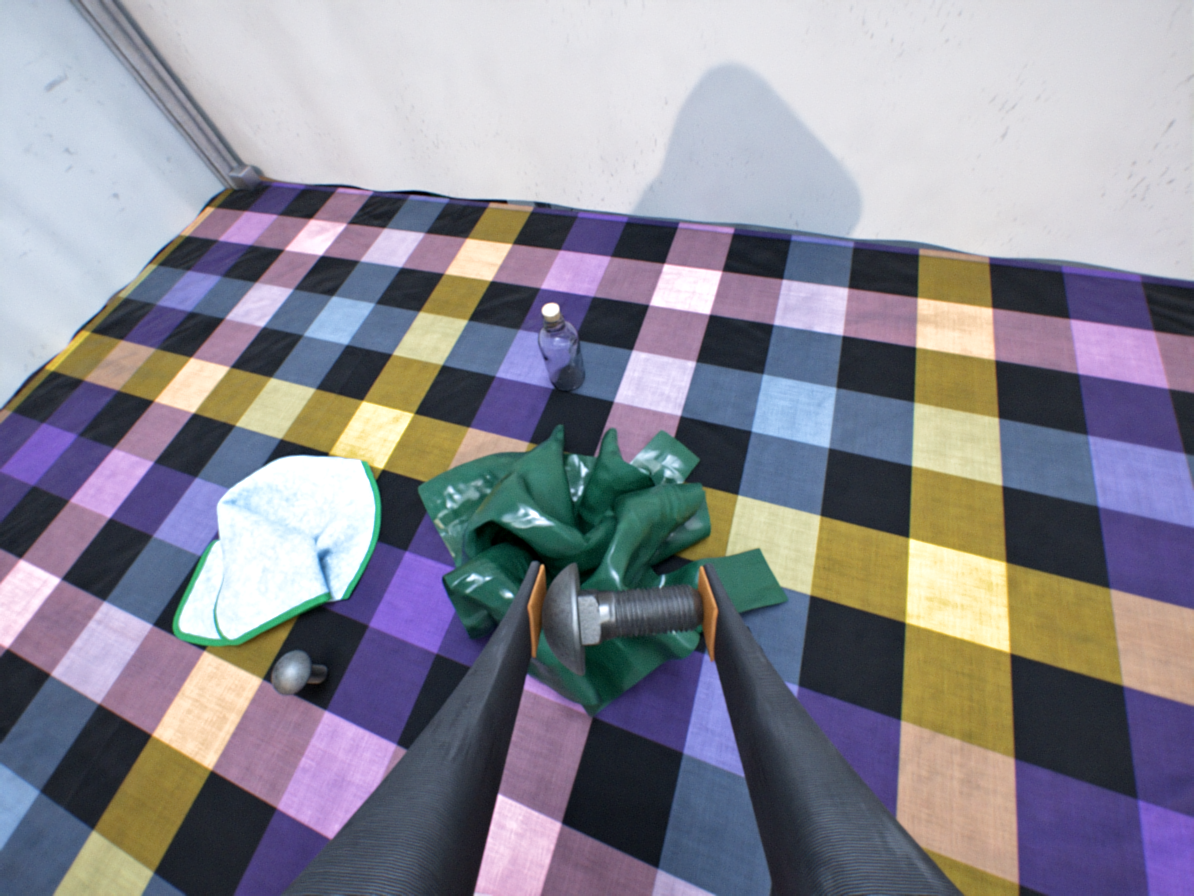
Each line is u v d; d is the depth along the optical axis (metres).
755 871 0.290
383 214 0.676
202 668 0.395
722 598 0.121
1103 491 0.369
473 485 0.417
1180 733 0.293
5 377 0.588
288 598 0.393
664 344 0.496
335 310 0.590
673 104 0.476
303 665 0.345
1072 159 0.403
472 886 0.075
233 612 0.394
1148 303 0.444
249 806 0.342
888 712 0.320
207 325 0.610
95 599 0.440
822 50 0.401
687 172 0.533
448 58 0.510
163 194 0.692
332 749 0.353
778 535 0.386
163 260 0.696
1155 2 0.313
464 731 0.082
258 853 0.327
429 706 0.359
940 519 0.375
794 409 0.440
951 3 0.349
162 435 0.528
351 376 0.533
